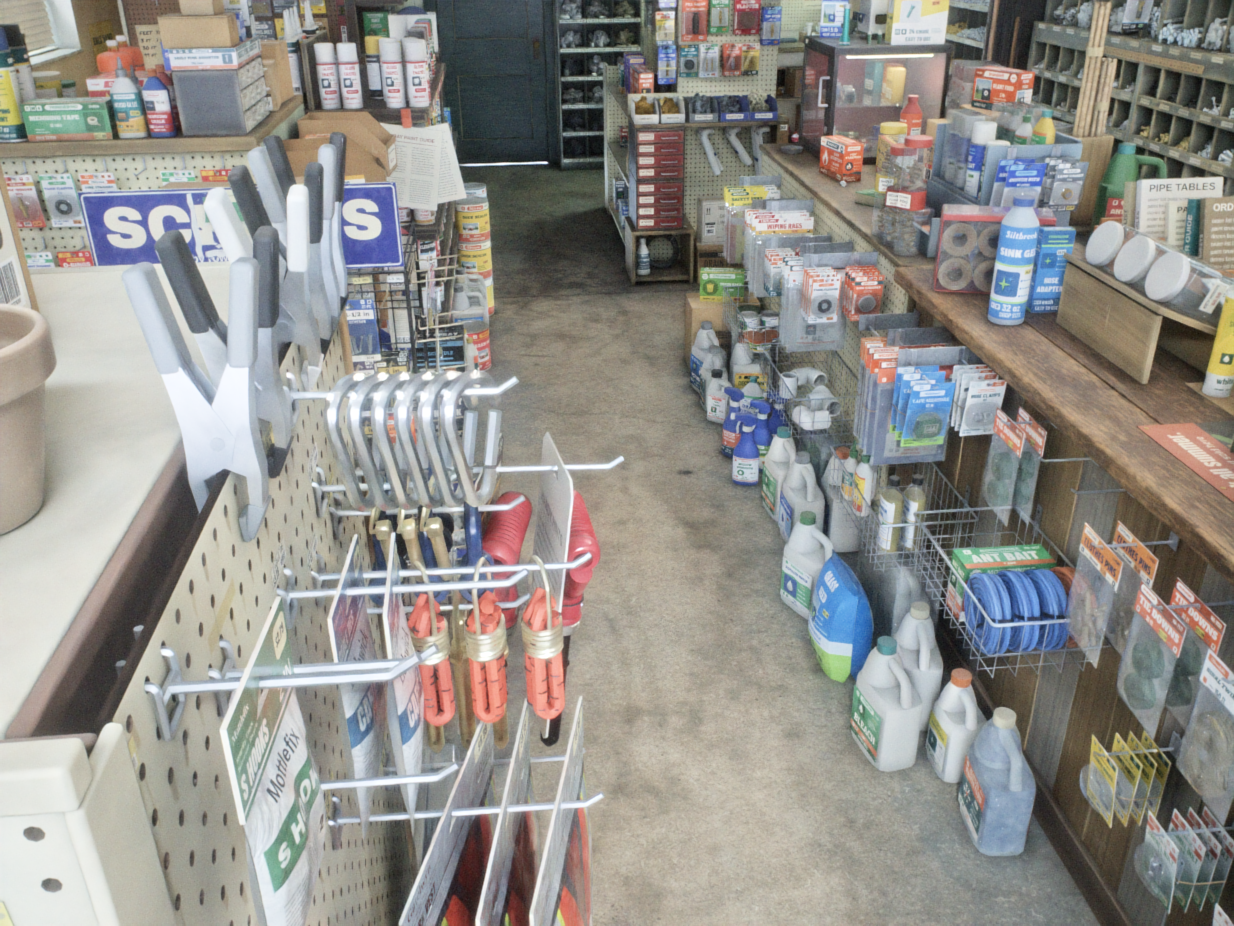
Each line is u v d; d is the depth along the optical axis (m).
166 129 2.842
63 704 0.448
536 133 8.826
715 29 5.672
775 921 2.178
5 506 0.540
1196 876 1.706
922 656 2.595
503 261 6.405
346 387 0.763
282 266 0.834
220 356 0.657
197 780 0.522
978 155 3.044
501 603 0.988
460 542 3.449
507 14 8.416
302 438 0.817
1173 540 1.856
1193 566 1.814
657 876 2.283
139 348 0.790
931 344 2.703
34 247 2.951
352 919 0.912
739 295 4.695
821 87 4.067
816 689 2.831
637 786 2.520
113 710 0.438
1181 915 1.904
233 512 0.613
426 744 2.655
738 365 4.393
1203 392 2.154
